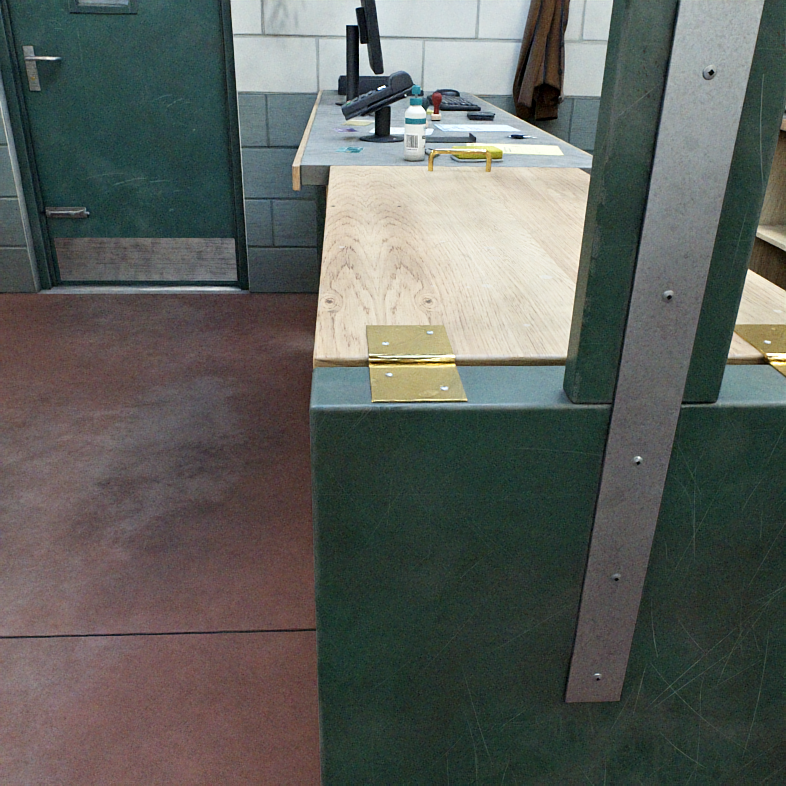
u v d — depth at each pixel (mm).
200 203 3565
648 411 552
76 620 1631
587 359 535
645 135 471
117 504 2028
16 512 1987
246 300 3556
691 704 692
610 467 571
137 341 3073
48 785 1277
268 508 2023
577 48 3254
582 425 558
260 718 1409
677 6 439
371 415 545
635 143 472
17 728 1379
